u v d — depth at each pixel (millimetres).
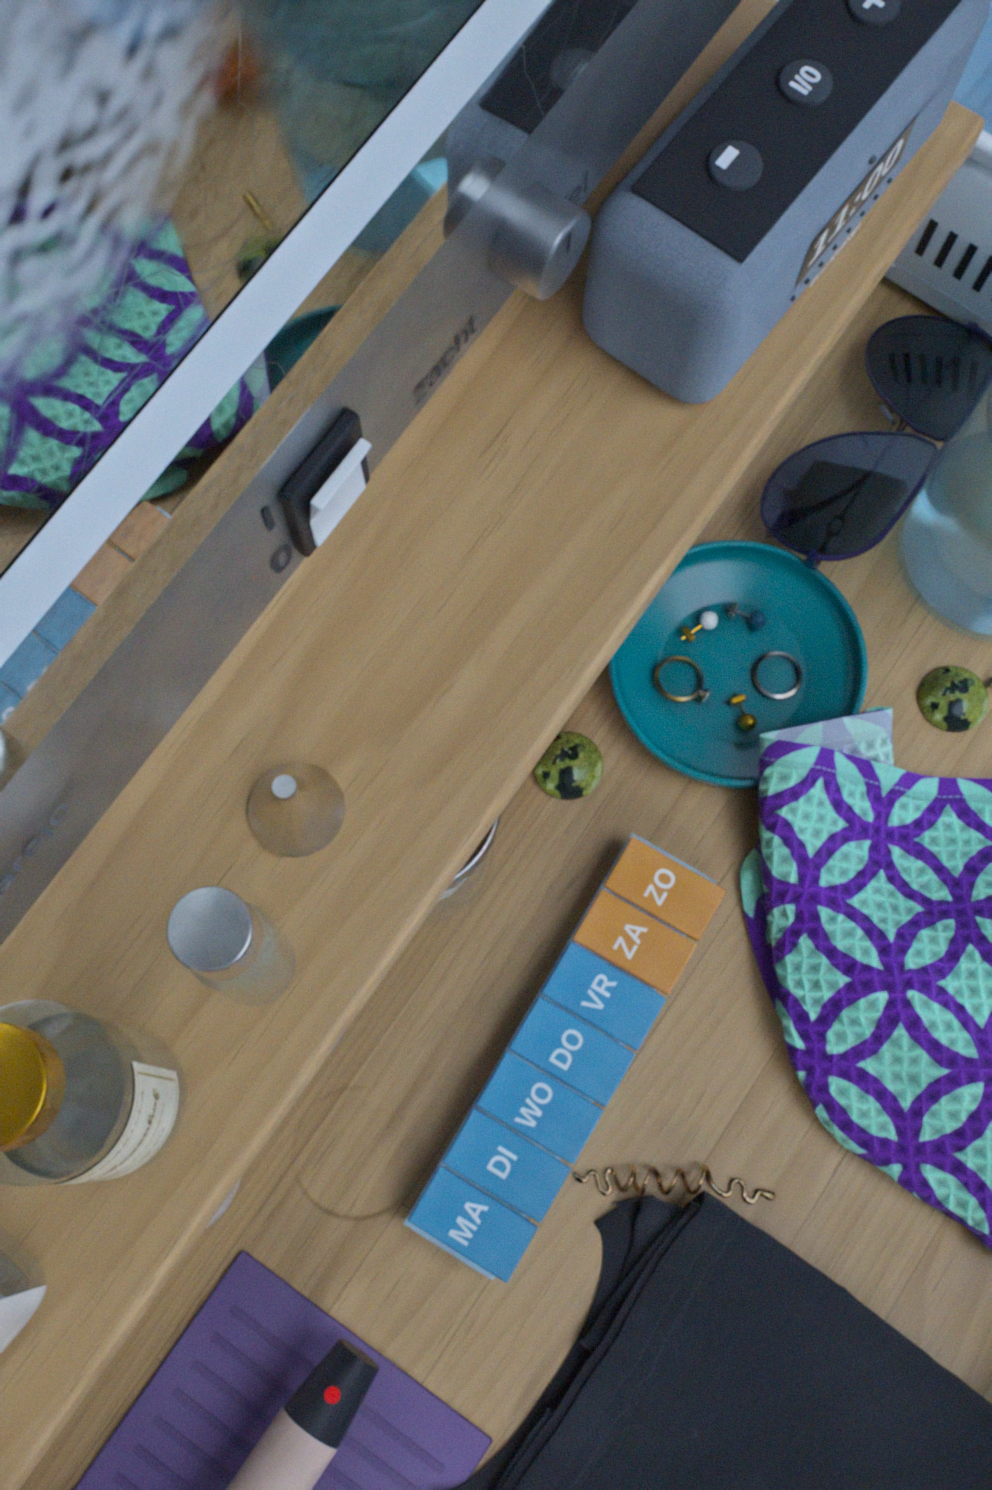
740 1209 582
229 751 457
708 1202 561
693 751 623
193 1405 560
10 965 439
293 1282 574
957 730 630
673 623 641
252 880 446
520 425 486
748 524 658
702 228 424
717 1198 565
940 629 646
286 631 467
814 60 436
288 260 283
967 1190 562
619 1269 575
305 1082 438
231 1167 424
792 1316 561
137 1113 366
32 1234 419
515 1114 568
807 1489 545
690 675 636
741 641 640
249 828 450
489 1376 566
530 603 470
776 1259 562
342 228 295
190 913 366
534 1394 564
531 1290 574
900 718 635
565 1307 572
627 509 478
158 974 439
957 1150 564
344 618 468
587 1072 573
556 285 388
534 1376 566
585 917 589
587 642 466
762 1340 559
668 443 484
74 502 265
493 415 487
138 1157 393
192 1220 420
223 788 454
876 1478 547
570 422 486
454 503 479
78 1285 416
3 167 195
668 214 426
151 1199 422
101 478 269
